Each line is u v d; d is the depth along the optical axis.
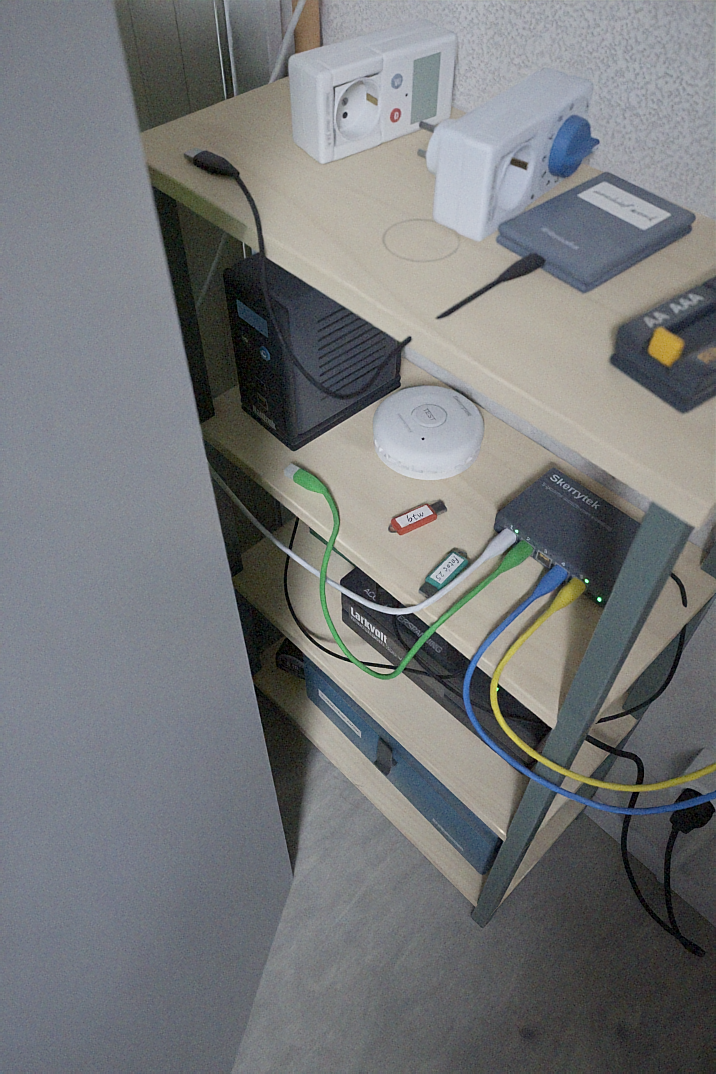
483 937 1.078
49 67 0.263
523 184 0.541
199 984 0.731
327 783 1.209
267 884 0.945
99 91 0.293
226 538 0.980
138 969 0.553
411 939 1.076
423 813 1.100
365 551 0.726
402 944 1.072
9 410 0.282
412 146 0.618
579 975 1.050
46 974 0.412
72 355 0.313
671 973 1.052
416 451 0.759
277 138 0.625
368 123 0.603
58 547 0.333
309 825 1.170
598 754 0.892
